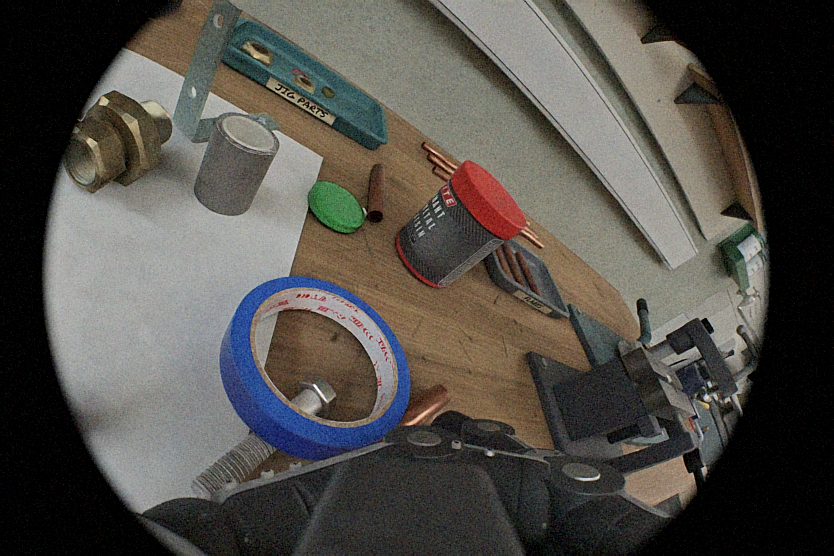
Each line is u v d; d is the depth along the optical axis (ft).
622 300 3.220
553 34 1.449
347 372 0.609
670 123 1.853
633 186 2.196
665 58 1.533
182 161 0.629
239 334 0.424
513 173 2.215
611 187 2.196
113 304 0.405
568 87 1.656
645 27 1.411
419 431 0.302
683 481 1.513
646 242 2.858
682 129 1.883
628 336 2.433
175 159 0.619
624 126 1.850
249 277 0.583
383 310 0.776
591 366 1.473
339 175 1.012
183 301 0.478
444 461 0.254
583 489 0.205
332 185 0.859
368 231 0.933
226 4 0.482
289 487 0.184
